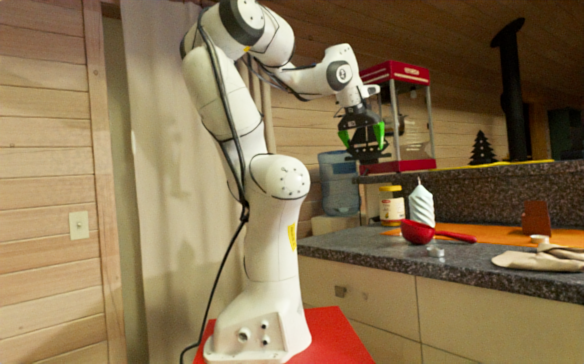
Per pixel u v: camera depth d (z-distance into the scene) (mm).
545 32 3902
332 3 2394
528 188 1150
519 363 668
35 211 1400
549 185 1104
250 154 748
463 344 751
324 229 2075
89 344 1489
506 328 682
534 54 4269
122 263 1674
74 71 1512
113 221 1559
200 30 685
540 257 675
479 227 1162
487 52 3786
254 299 698
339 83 1001
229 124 664
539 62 4525
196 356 708
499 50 3850
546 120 5308
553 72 5001
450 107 3524
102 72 1566
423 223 1018
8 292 1335
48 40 1460
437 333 796
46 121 1440
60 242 1446
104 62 1574
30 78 1415
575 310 597
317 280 1103
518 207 1175
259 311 687
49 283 1415
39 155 1419
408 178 1454
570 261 629
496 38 3601
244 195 720
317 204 2340
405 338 863
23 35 1409
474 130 3820
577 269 616
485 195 1255
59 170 1458
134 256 1709
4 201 1343
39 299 1395
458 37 3329
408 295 849
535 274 638
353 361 641
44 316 1399
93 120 1533
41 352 1386
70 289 1458
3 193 1342
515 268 675
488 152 1462
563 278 605
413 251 899
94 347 1499
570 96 6174
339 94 1096
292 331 690
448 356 779
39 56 1438
